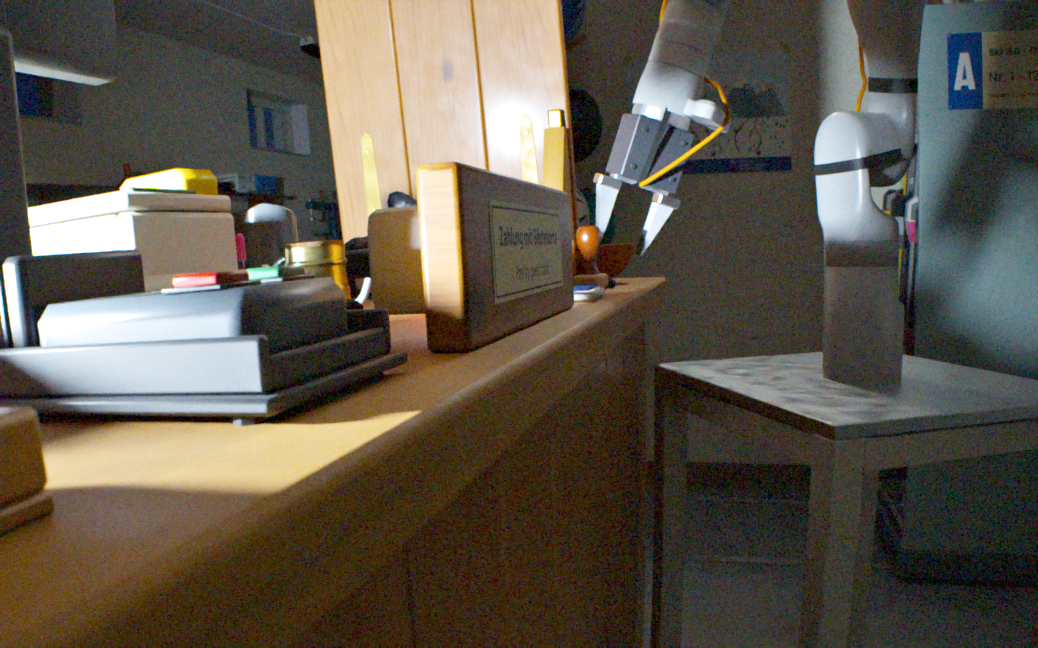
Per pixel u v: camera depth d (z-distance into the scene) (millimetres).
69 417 315
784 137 2803
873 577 2235
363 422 262
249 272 333
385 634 326
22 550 158
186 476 209
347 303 406
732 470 3175
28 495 177
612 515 934
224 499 186
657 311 3145
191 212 656
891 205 2514
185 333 289
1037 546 1993
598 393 821
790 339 2973
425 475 266
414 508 258
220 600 161
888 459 736
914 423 729
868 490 1203
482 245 437
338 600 210
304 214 5626
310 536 195
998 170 1830
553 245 605
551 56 1175
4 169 391
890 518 2391
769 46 2744
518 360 388
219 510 178
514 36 1184
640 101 879
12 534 168
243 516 174
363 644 306
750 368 1065
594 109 2567
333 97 1323
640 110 882
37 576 143
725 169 2912
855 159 850
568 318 588
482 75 1223
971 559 2072
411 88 1271
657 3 2853
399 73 1269
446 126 1273
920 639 1849
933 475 2067
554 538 634
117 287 369
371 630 313
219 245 690
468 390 316
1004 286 1889
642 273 3132
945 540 2090
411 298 460
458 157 1284
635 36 2916
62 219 609
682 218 3022
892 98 856
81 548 157
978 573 2072
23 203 405
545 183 1183
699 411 1020
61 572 144
